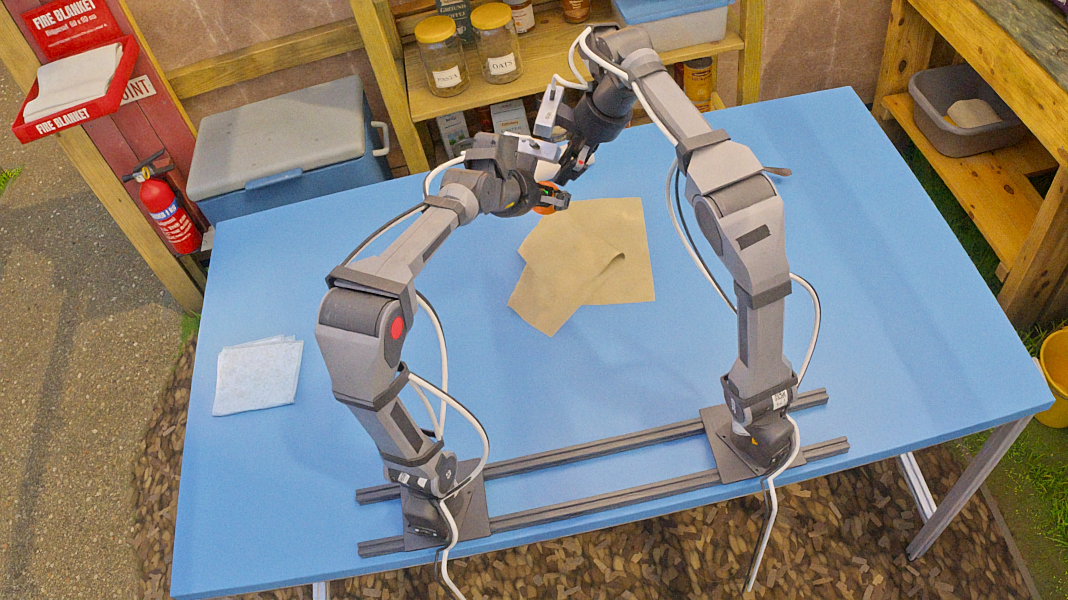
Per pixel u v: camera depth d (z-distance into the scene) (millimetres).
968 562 1656
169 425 2238
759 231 810
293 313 1398
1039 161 1968
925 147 2059
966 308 1196
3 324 2641
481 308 1342
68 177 3171
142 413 2276
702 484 1063
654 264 1348
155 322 2511
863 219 1346
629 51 923
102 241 2841
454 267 1411
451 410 1220
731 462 1069
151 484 2113
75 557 1987
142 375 2378
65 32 1631
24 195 3153
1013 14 1496
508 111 1983
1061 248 1659
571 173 1108
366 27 1520
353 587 1850
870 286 1253
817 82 2363
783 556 1750
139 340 2477
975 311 1189
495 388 1235
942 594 1623
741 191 814
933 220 1321
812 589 1689
